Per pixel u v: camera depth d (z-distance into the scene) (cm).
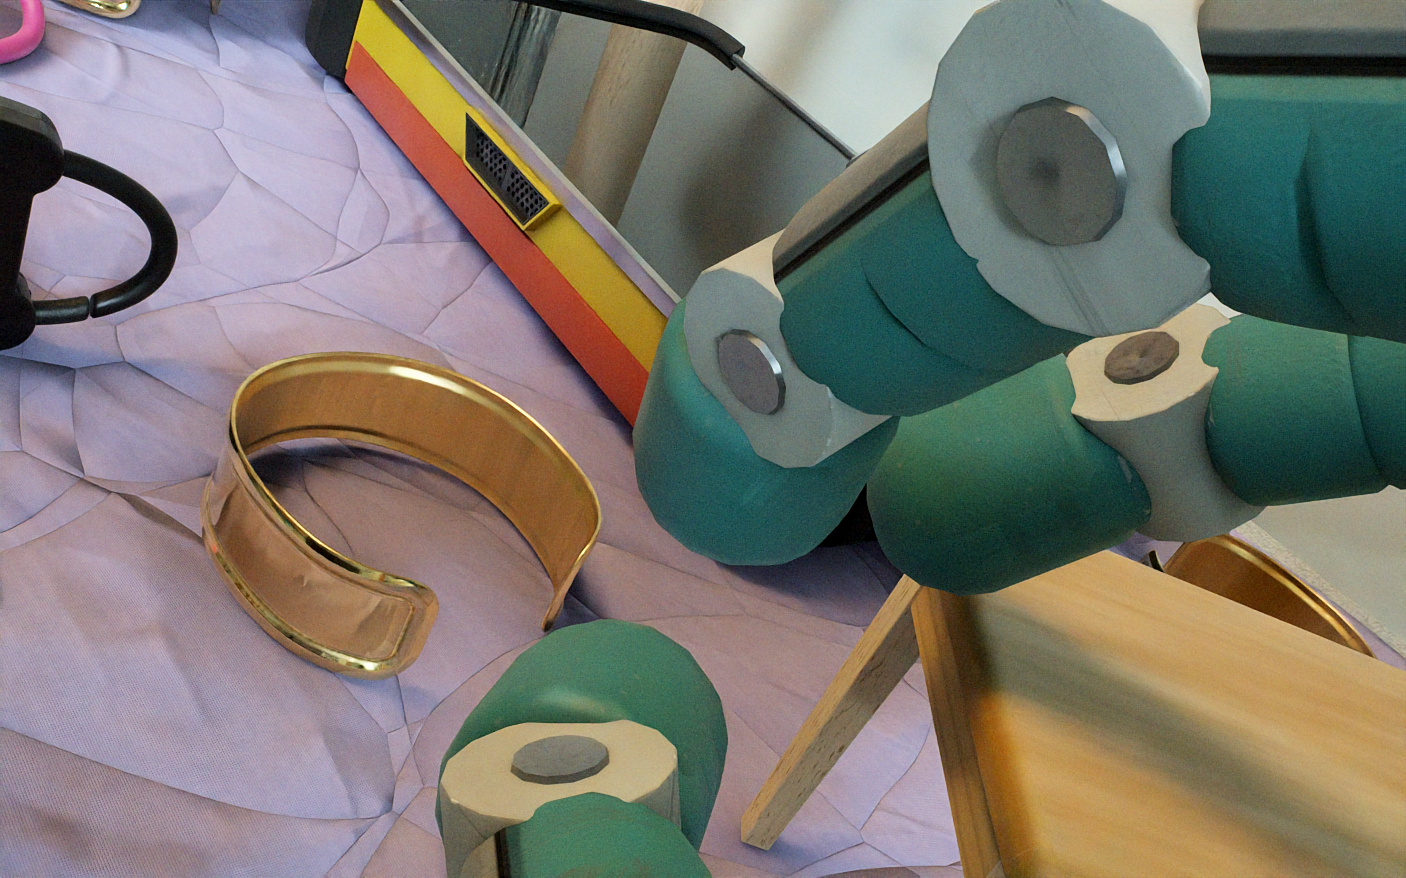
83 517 18.9
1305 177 5.4
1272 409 11.0
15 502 18.6
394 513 22.1
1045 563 12.6
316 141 32.6
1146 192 6.0
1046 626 14.8
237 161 29.9
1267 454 11.2
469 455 23.1
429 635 20.0
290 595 18.2
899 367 8.2
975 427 12.3
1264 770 14.3
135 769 15.9
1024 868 11.5
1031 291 6.9
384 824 16.9
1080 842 11.9
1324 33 5.2
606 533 24.3
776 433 9.6
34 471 19.2
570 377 28.5
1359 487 11.1
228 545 18.9
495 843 8.1
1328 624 31.0
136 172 27.6
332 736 17.6
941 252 7.3
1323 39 5.2
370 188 31.8
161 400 21.9
